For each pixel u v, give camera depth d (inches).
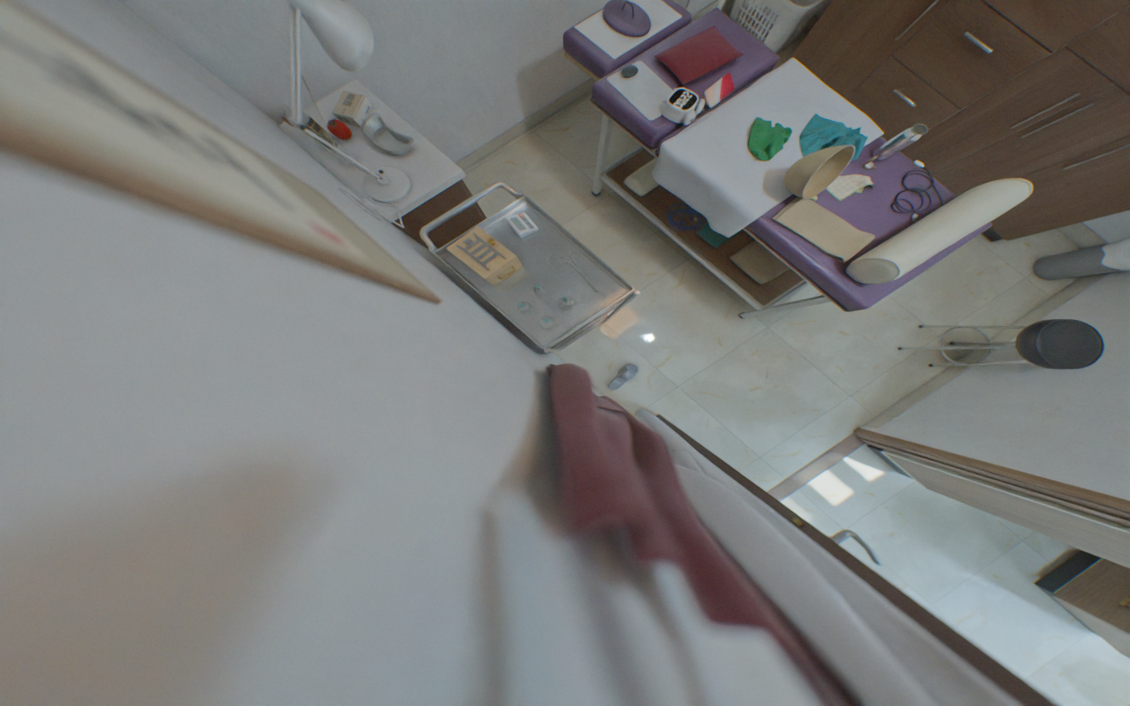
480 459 6.08
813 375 62.80
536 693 3.07
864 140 35.67
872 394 62.52
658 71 38.60
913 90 53.33
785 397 62.57
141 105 7.62
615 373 63.04
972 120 51.36
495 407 9.28
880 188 37.57
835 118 37.99
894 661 9.91
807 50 58.85
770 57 38.63
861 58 54.63
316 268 8.17
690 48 37.21
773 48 65.05
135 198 4.81
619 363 63.15
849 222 37.34
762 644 8.95
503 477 6.15
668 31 39.23
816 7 61.12
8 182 3.56
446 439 5.79
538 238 32.19
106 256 3.68
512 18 44.49
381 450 4.31
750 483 29.90
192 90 16.29
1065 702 58.92
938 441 49.99
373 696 2.21
